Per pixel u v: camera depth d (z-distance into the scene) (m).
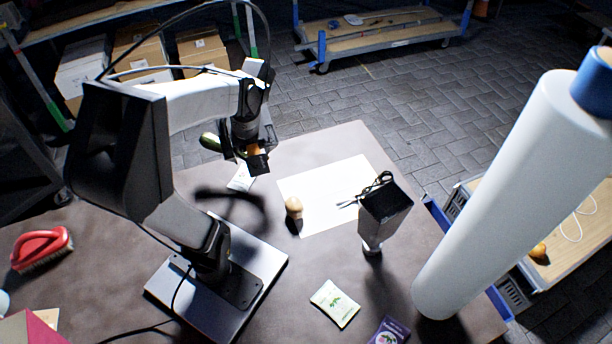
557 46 2.832
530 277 1.088
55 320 0.578
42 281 0.632
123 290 0.626
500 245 0.329
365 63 2.562
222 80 0.445
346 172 0.812
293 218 0.715
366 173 0.808
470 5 2.352
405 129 2.058
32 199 1.531
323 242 0.691
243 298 0.595
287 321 0.588
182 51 2.081
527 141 0.254
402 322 0.579
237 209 0.750
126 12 1.571
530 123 0.249
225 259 0.567
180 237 0.441
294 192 0.777
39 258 0.634
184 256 0.551
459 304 0.468
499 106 2.209
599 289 1.324
